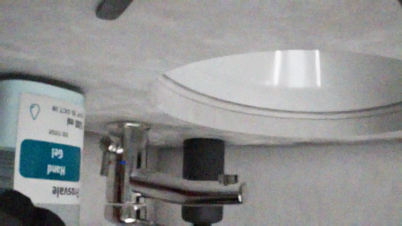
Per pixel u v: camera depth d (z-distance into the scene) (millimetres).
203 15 211
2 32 234
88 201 663
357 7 191
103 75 328
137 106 445
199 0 194
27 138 317
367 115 620
